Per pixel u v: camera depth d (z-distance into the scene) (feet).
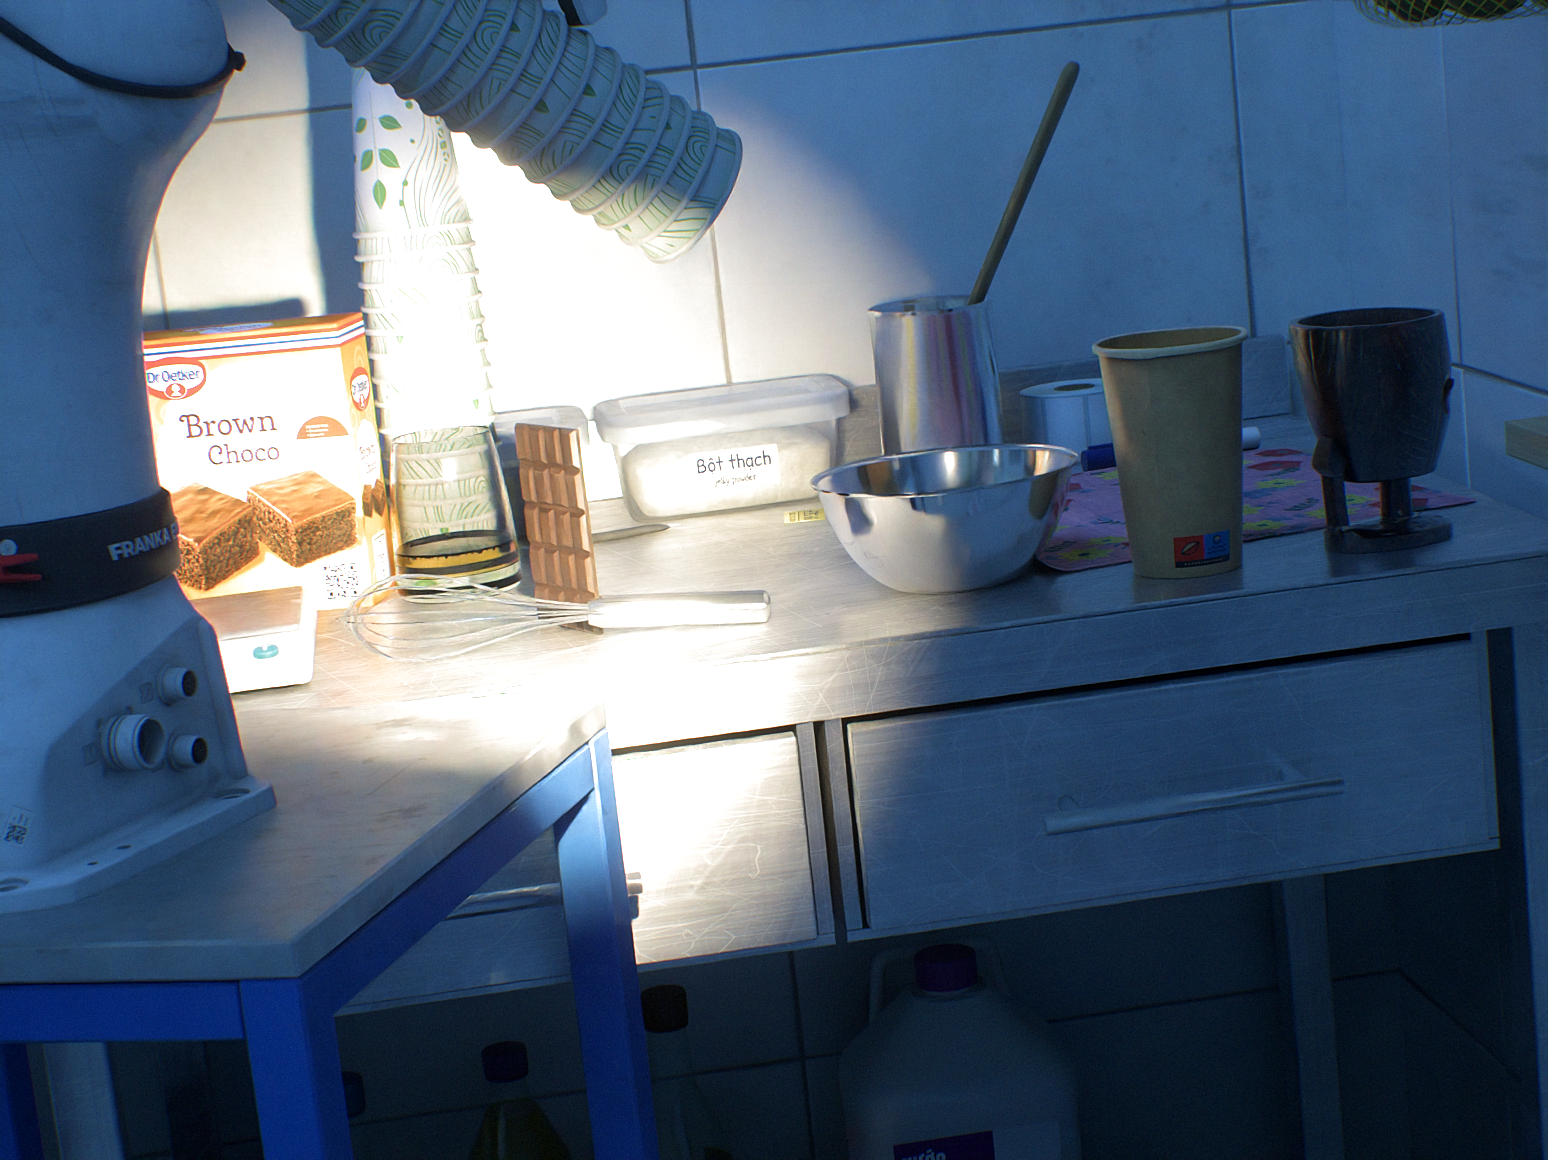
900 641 5.570
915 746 5.564
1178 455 5.723
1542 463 5.047
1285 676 5.634
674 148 5.120
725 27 7.346
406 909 4.151
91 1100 5.593
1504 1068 7.270
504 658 5.737
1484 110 6.584
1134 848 5.654
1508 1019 7.186
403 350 6.500
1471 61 6.624
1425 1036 7.847
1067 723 5.595
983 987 7.422
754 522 6.901
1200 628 5.638
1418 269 7.140
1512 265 6.536
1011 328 7.567
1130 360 5.707
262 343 6.308
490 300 7.386
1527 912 5.912
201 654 4.449
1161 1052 7.956
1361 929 7.969
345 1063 7.671
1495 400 6.742
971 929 7.828
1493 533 5.896
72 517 4.318
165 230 7.257
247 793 4.454
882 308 7.223
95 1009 3.898
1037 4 7.436
